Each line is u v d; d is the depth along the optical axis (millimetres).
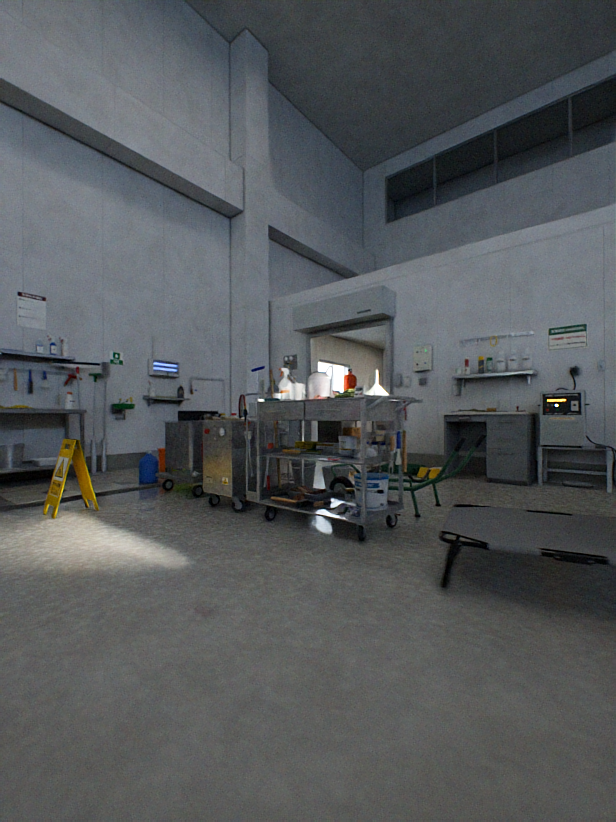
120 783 789
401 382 5689
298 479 3975
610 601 1557
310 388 2856
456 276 5175
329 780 793
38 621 1419
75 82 4793
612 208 4119
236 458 3020
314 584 1725
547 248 4502
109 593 1644
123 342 5627
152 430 5972
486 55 7457
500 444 4293
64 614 1469
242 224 6970
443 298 5288
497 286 4848
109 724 941
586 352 4264
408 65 7663
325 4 6526
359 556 2071
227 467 3016
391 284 5794
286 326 7181
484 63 7625
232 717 961
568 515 1999
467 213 9103
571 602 1550
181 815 725
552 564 1949
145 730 922
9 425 4568
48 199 4893
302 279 8838
